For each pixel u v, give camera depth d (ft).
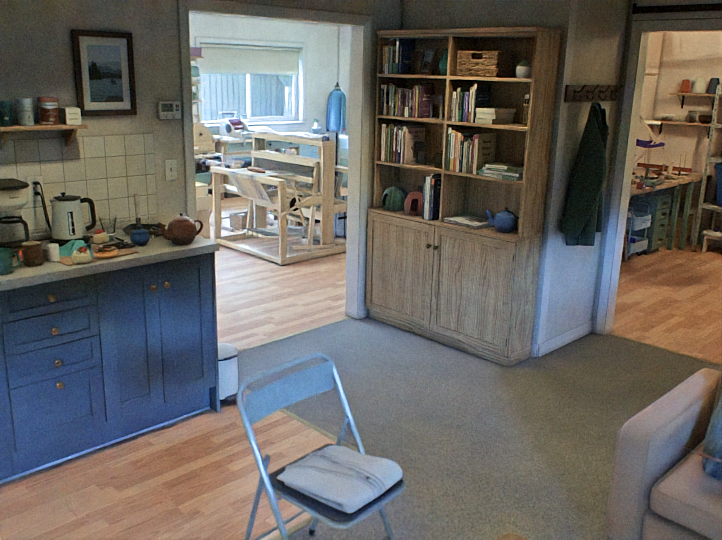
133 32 11.728
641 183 21.409
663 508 7.836
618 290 19.905
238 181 22.305
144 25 11.836
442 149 15.786
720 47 24.230
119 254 10.520
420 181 16.400
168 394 11.499
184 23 12.281
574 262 15.382
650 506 7.980
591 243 14.449
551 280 14.829
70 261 10.082
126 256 10.481
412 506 9.781
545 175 13.983
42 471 10.375
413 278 15.788
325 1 14.408
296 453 11.044
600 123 14.043
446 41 15.208
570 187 14.385
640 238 23.819
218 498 9.843
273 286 19.413
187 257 11.216
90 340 10.346
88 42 11.208
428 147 16.059
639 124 25.613
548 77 13.334
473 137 14.260
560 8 13.326
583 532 9.325
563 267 15.079
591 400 13.120
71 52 11.095
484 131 14.918
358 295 16.894
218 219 23.608
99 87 11.478
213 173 23.103
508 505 9.863
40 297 9.723
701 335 16.594
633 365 14.763
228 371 12.500
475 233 14.340
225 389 12.554
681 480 7.989
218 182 23.308
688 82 24.774
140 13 11.745
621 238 16.035
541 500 10.000
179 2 12.142
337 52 37.132
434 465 10.814
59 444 10.570
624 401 13.116
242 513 9.527
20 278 9.325
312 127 36.990
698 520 7.575
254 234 22.547
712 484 7.853
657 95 25.995
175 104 12.439
